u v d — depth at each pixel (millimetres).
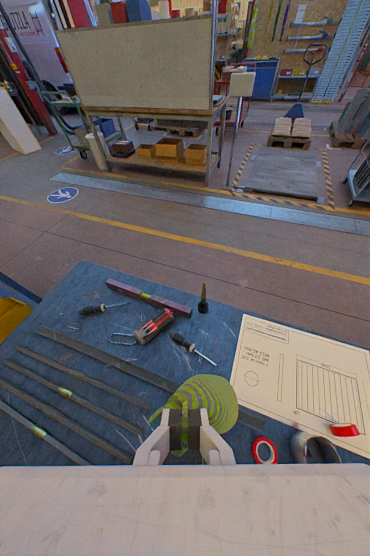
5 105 3466
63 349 632
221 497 72
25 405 538
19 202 2772
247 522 65
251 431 480
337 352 585
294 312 1498
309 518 66
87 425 504
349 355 578
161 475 80
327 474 80
